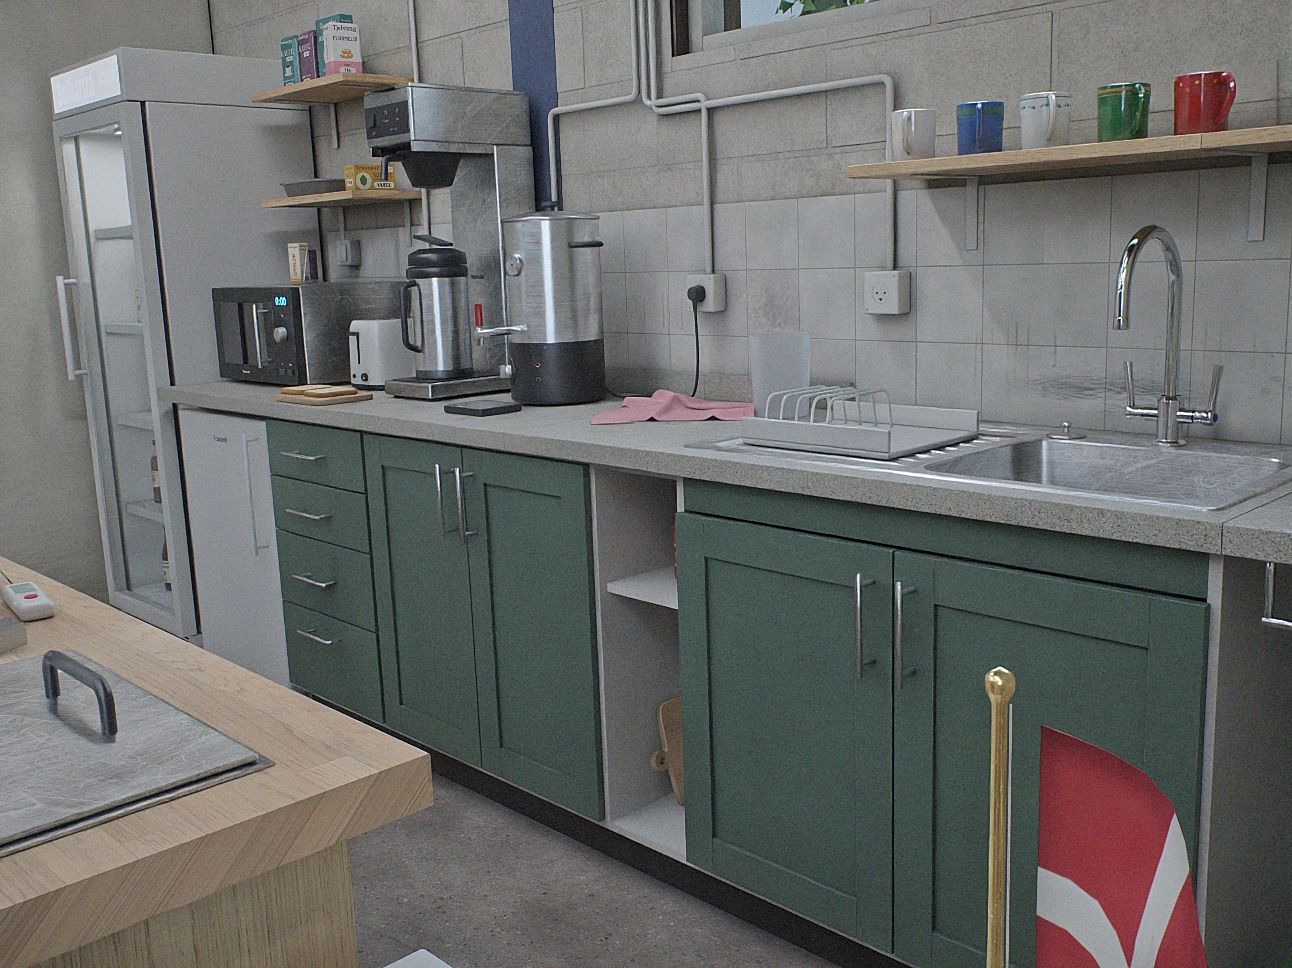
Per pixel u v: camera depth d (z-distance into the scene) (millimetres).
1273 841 1787
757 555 2076
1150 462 2015
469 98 3039
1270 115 1954
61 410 4190
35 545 4178
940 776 1884
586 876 2528
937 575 1822
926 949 1945
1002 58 2263
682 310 2936
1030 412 2324
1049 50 2197
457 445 2682
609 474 2403
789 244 2675
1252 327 2015
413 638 2925
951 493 1758
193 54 3710
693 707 2247
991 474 2071
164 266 3718
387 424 2808
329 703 3412
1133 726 1644
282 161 3945
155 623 4031
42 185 4073
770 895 2179
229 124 3810
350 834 845
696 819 2289
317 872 851
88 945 745
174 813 802
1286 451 1937
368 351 3359
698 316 2902
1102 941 388
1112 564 1642
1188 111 1865
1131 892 381
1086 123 2172
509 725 2693
